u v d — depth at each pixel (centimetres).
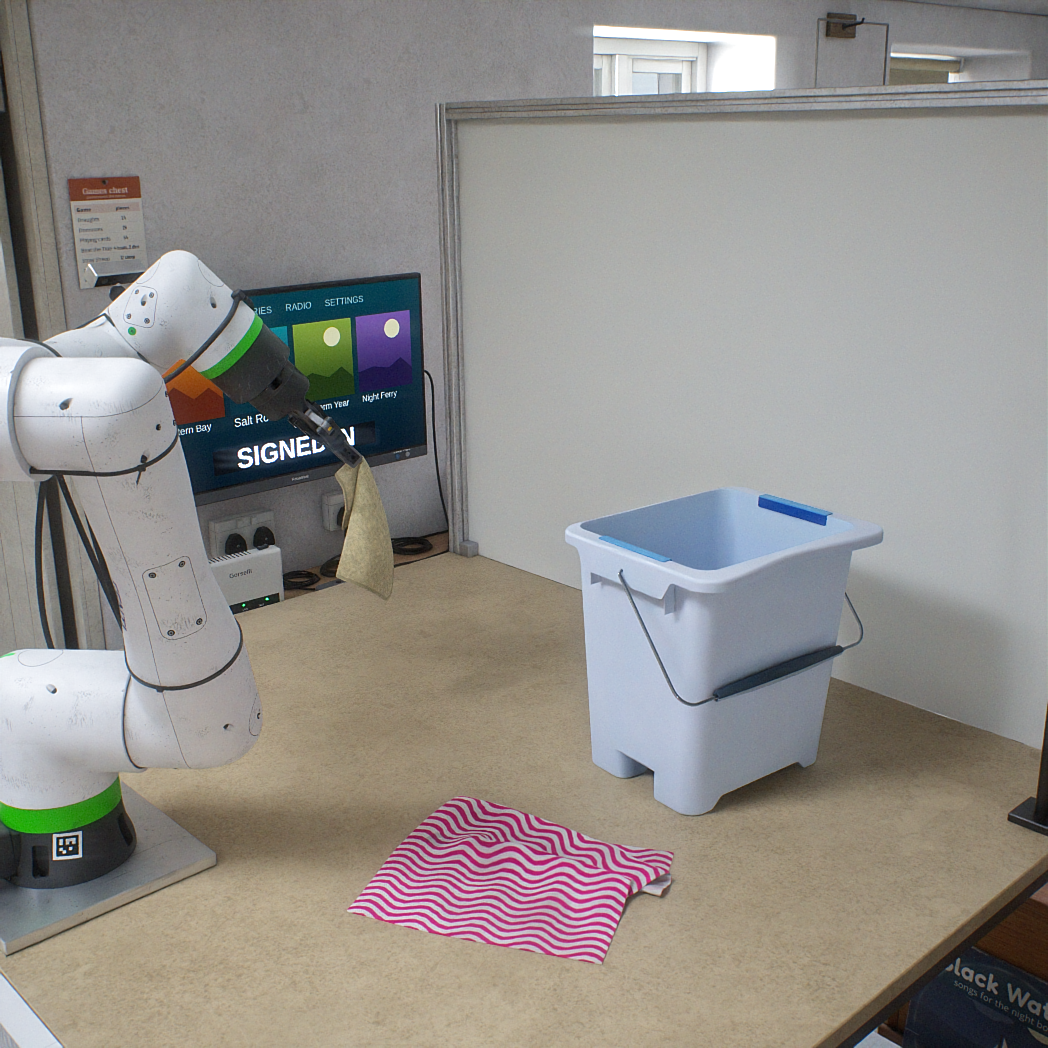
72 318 249.6
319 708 189.3
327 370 279.4
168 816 159.9
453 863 148.4
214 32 257.1
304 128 275.8
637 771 167.9
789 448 194.0
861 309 179.6
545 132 217.6
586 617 164.5
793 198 183.9
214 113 260.8
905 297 174.1
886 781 165.9
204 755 137.8
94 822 143.4
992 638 175.5
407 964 130.8
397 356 291.8
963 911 138.3
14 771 138.9
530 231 225.6
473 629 218.4
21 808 140.2
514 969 129.8
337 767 171.6
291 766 172.1
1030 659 172.0
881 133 171.5
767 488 198.8
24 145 236.4
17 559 276.6
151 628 126.7
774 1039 119.3
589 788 165.2
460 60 300.5
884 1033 224.9
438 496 324.8
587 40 326.6
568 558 236.8
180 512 120.5
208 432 262.5
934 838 152.5
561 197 218.1
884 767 169.5
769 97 179.8
